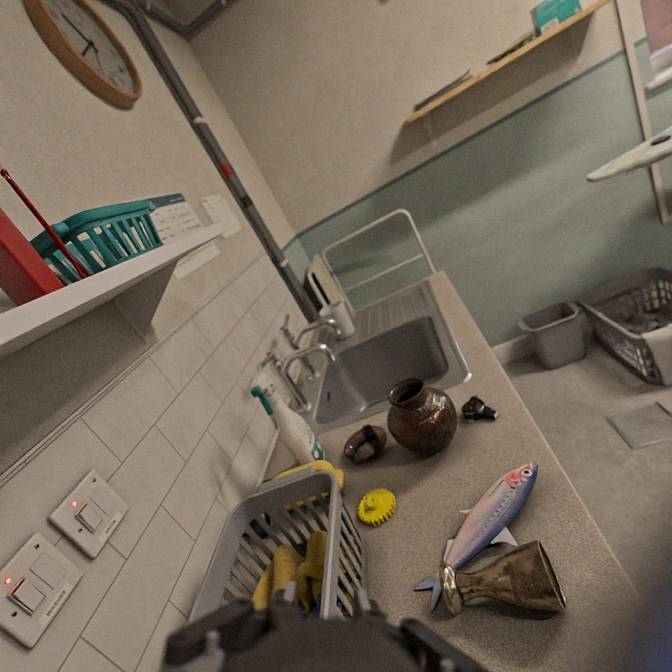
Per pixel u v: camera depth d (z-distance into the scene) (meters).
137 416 0.680
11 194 0.646
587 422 1.672
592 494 1.405
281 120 1.911
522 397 1.997
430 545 0.560
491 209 1.965
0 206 0.619
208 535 0.715
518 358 2.283
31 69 0.809
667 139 1.481
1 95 0.711
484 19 1.644
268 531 0.657
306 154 1.964
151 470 0.661
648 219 1.894
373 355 1.344
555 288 2.097
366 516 0.653
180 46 1.705
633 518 1.273
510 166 1.871
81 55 0.910
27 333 0.345
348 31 1.722
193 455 0.763
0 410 0.502
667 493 1.284
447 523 0.576
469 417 0.734
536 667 0.389
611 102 1.712
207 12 1.715
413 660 0.184
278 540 0.663
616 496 1.357
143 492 0.630
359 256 2.158
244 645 0.187
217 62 1.838
